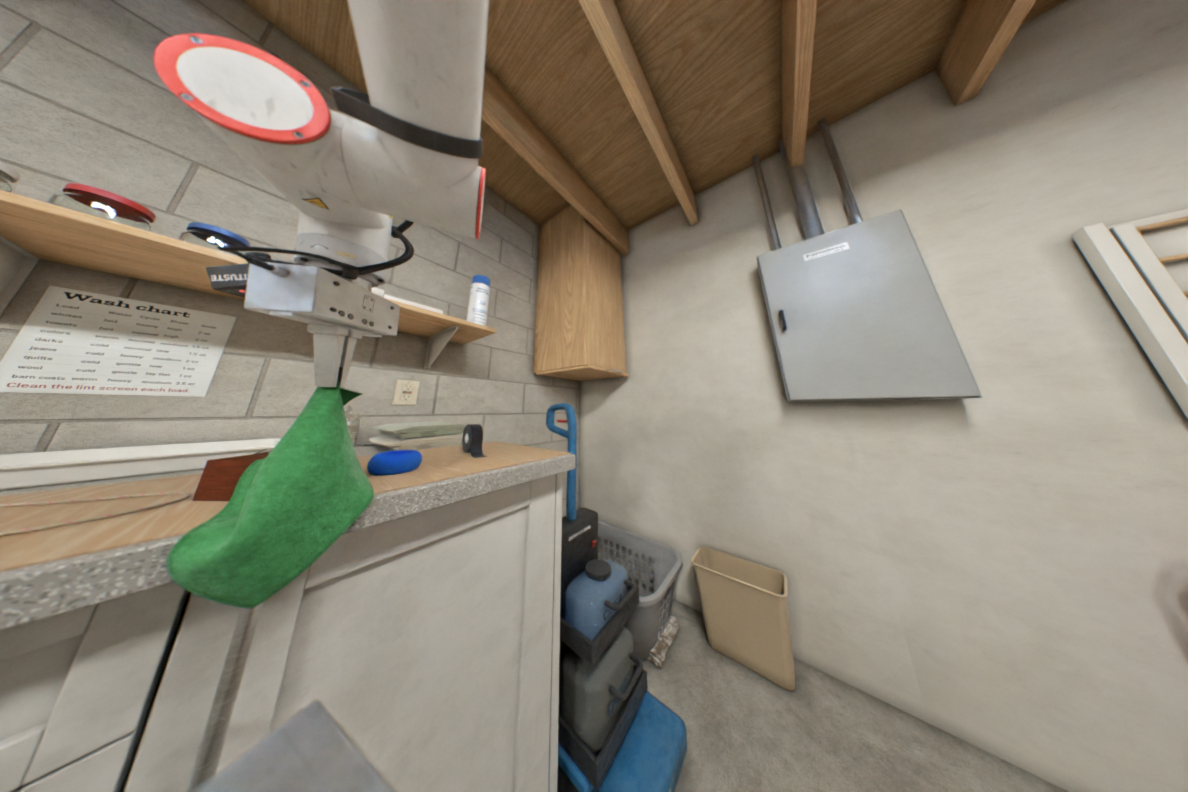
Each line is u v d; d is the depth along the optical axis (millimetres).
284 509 209
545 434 1281
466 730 343
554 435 1330
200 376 541
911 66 821
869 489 742
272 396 613
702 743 573
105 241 392
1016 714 547
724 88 877
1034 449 593
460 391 977
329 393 282
